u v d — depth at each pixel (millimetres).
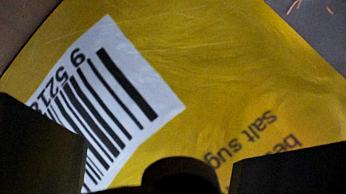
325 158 119
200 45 226
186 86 223
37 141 128
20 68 257
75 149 158
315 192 122
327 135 205
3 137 109
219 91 218
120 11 240
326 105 213
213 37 226
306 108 210
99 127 226
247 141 209
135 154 219
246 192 160
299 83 217
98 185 228
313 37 415
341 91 220
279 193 139
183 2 234
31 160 126
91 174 229
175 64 227
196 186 80
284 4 362
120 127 222
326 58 451
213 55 223
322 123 207
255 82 216
